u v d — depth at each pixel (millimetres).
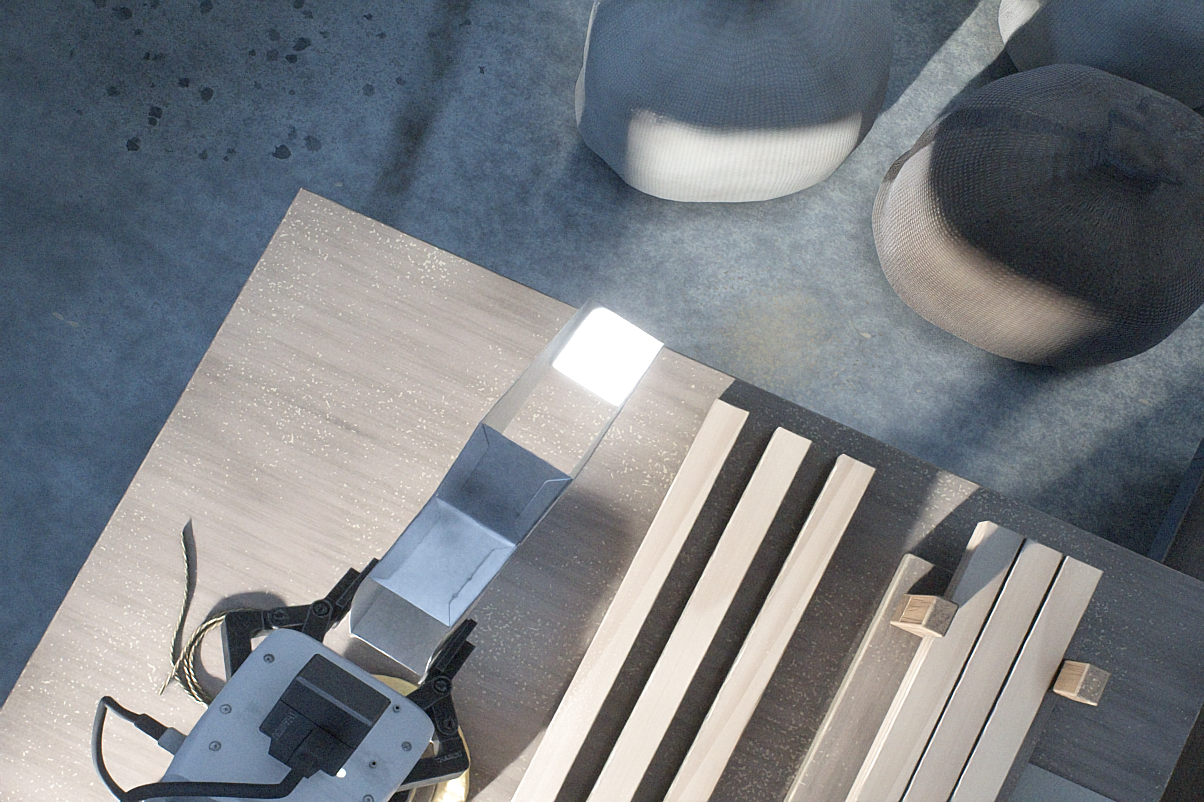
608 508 966
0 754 938
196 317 1722
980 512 969
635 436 973
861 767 893
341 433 971
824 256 1744
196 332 1720
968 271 1449
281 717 636
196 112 1754
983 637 883
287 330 981
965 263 1440
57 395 1708
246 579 956
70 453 1699
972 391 1726
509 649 952
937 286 1528
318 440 970
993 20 1785
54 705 943
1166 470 1718
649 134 1470
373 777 687
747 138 1454
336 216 993
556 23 1775
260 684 692
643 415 976
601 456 971
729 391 979
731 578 936
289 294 985
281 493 965
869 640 938
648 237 1743
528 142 1756
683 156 1501
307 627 734
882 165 1759
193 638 946
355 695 634
